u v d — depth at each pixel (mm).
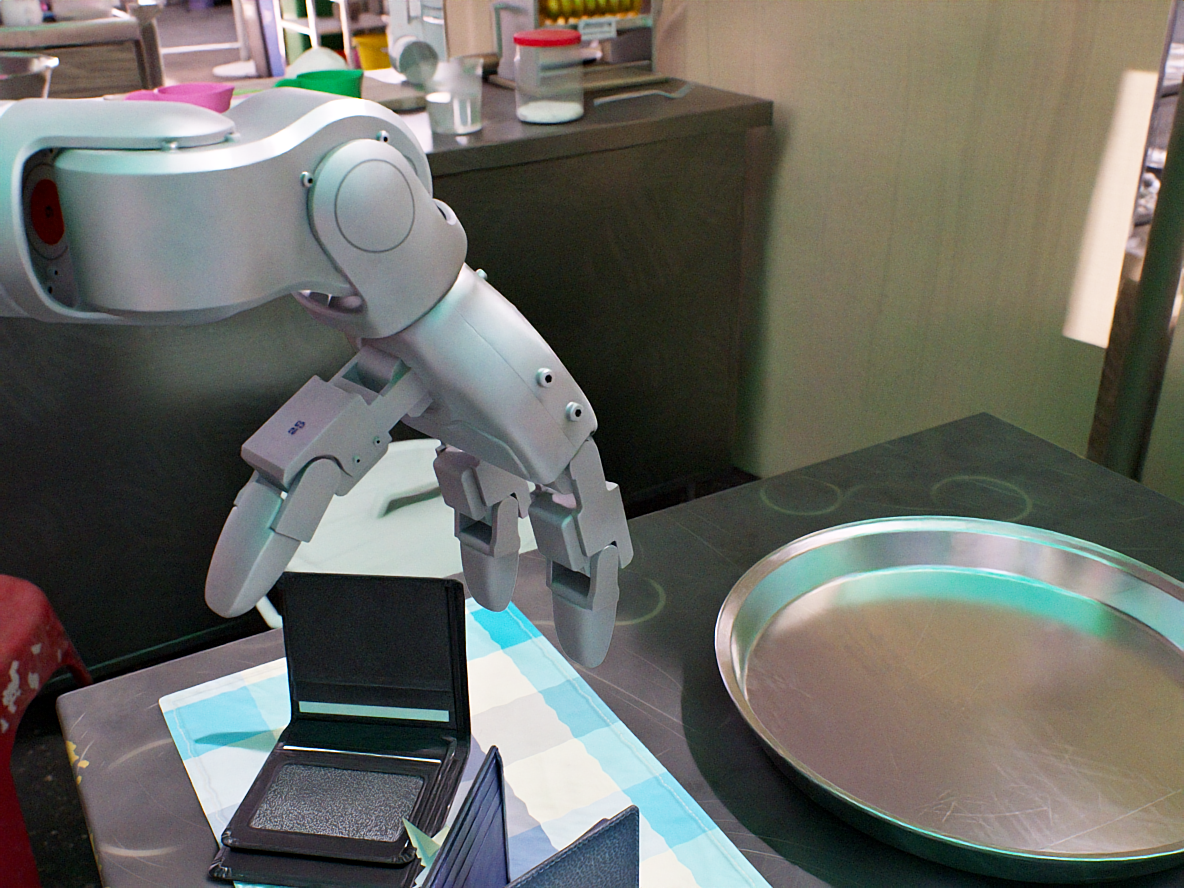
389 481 1558
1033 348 1743
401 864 560
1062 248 1656
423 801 595
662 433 2149
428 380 381
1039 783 607
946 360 1895
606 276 1950
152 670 709
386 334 360
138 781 625
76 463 1604
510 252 1835
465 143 1709
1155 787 604
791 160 2064
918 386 1959
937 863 565
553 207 1846
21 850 1221
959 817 587
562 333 1946
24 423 1549
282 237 326
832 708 662
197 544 1744
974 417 1003
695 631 735
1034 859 523
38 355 1526
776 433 2332
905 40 1791
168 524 1708
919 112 1804
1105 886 552
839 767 619
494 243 1814
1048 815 587
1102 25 1520
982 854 542
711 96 2002
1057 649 707
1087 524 843
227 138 314
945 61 1743
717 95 2009
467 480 459
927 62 1768
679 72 2271
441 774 613
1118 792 601
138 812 605
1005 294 1762
